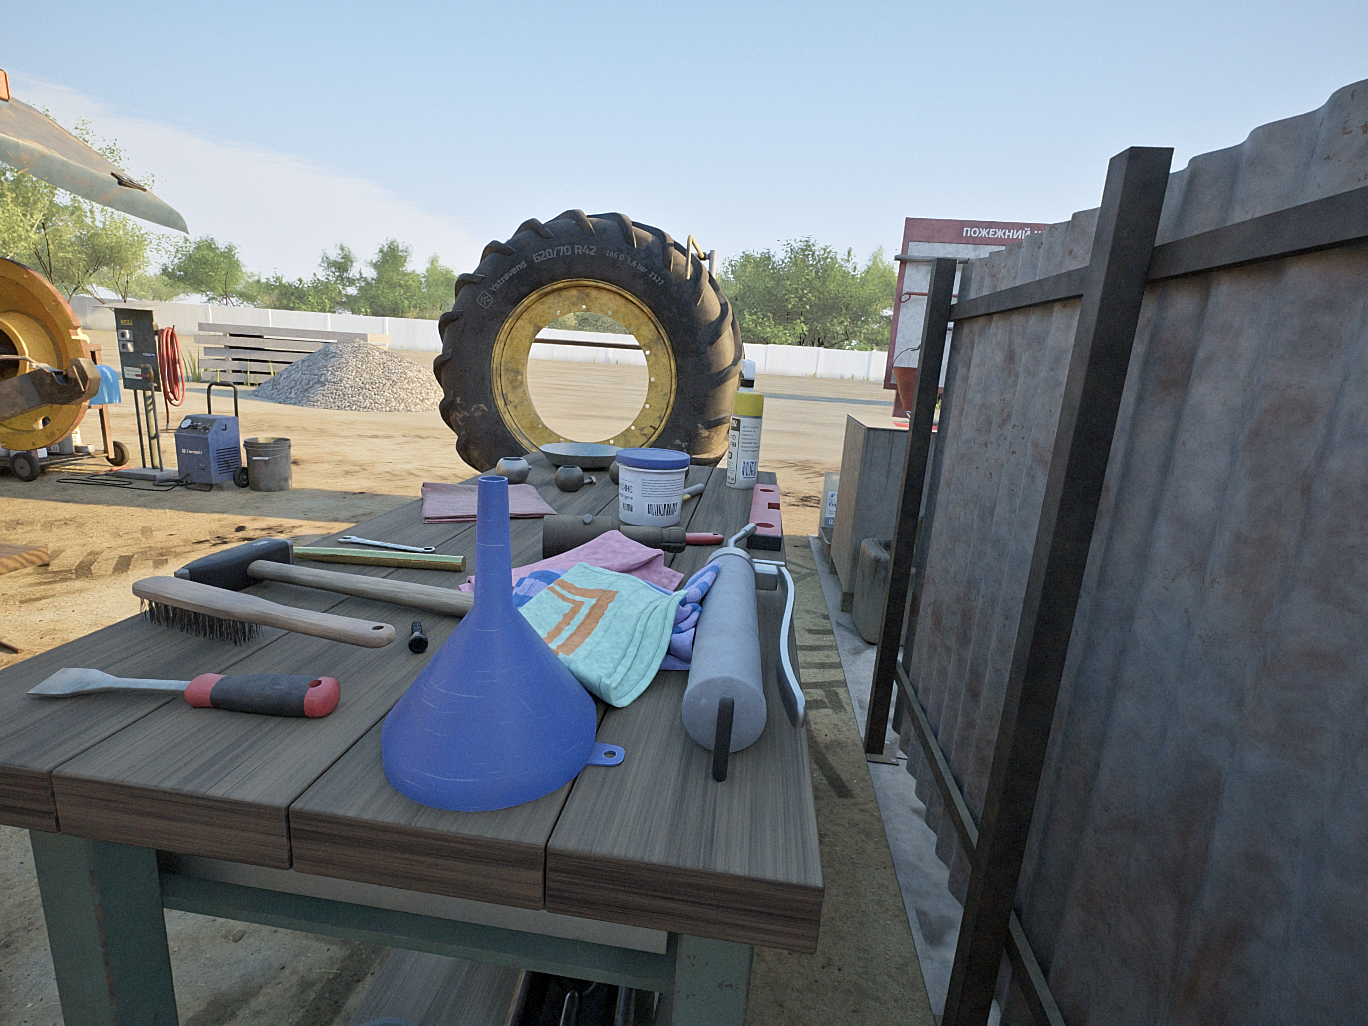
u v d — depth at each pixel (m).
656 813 0.388
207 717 0.452
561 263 3.611
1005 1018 1.034
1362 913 0.489
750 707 0.437
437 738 0.384
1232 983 0.611
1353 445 0.524
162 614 0.598
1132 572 0.829
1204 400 0.707
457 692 0.394
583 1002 0.680
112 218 40.005
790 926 0.350
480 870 0.366
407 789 0.385
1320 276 0.577
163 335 4.397
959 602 1.472
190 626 0.580
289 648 0.557
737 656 0.472
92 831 0.395
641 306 3.648
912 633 1.823
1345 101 0.560
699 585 0.611
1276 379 0.609
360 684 0.508
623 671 0.532
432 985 0.960
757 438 1.347
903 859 1.518
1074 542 0.868
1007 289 1.252
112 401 4.571
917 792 1.615
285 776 0.398
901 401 3.880
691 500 1.222
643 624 0.572
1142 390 0.817
